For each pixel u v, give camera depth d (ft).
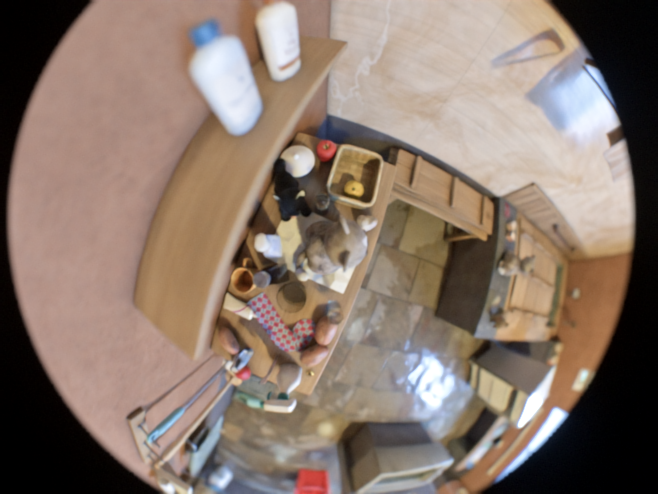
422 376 3.569
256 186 0.735
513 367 1.987
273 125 0.780
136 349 0.571
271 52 0.652
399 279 4.248
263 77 0.870
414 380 3.554
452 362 3.601
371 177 2.120
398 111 2.583
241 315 1.726
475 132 2.079
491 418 2.124
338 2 1.142
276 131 0.772
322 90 2.484
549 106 0.766
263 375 1.623
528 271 1.928
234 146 0.759
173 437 0.659
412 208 4.633
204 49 0.349
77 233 0.263
